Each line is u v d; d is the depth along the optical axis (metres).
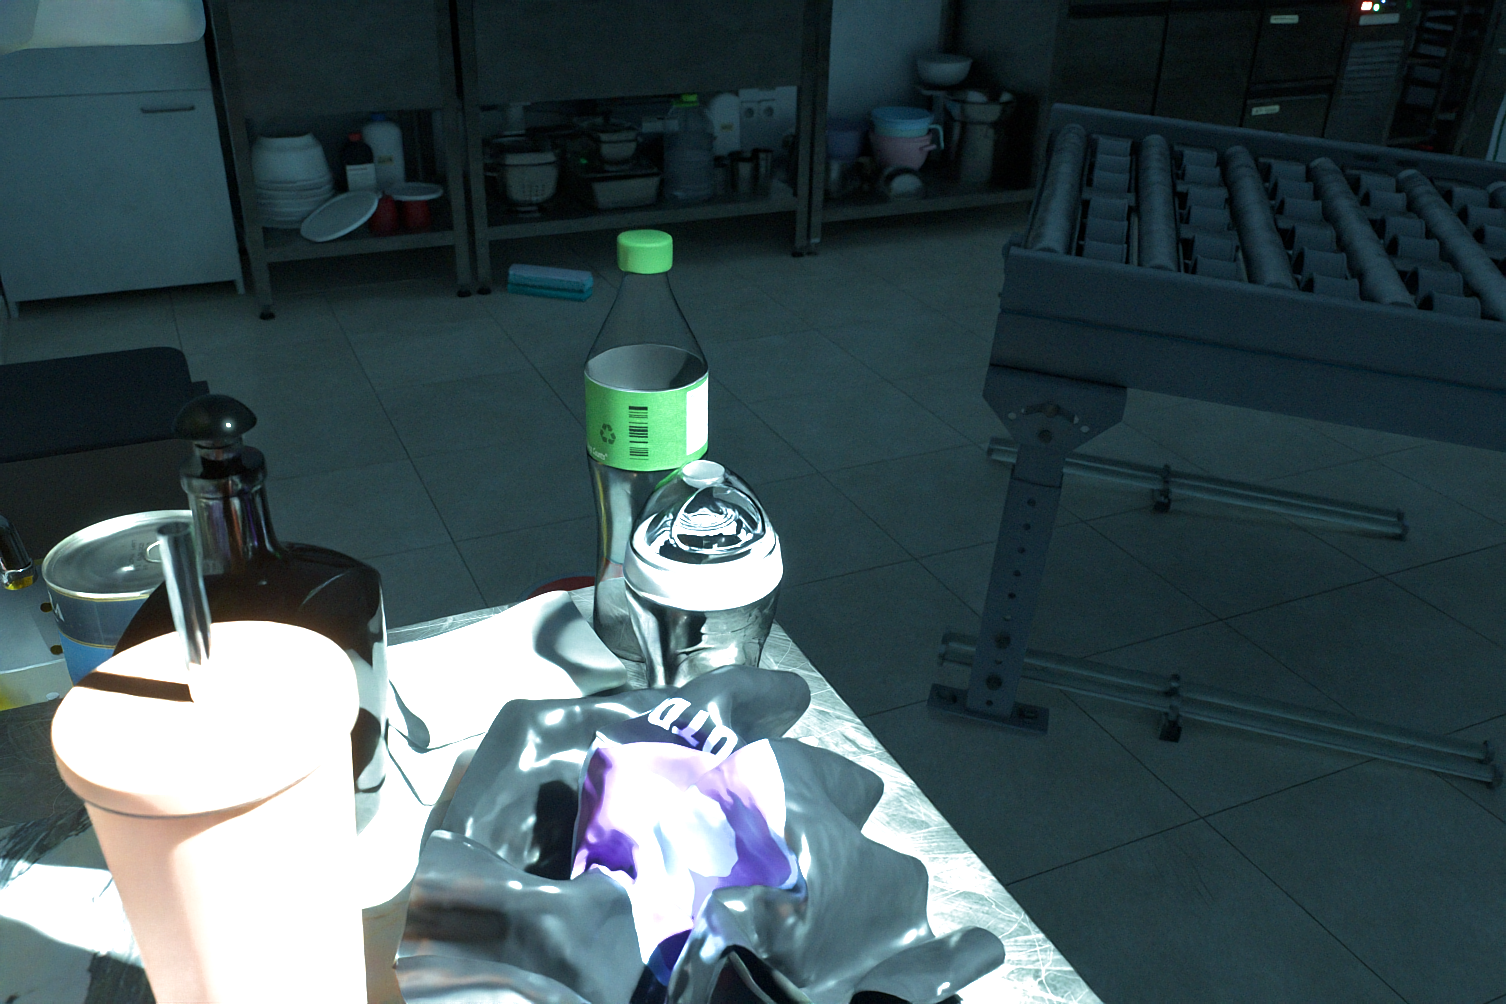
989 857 1.919
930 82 5.005
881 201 4.527
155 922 0.419
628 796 0.561
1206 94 4.899
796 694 0.641
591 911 0.519
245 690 0.426
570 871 0.605
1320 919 1.830
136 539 0.660
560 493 2.891
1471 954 1.783
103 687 0.426
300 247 3.740
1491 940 1.806
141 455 1.625
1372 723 2.162
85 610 0.609
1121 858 1.925
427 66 3.676
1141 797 2.046
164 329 3.700
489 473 2.967
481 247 3.961
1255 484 2.910
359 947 0.476
